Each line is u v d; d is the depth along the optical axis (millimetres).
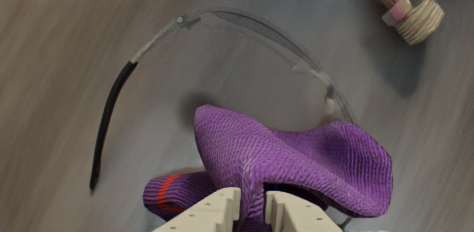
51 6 232
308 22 228
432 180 224
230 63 228
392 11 202
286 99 227
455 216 223
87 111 229
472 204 223
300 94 227
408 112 226
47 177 228
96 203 227
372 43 227
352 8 228
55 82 230
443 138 224
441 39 227
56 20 232
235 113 174
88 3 231
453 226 222
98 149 211
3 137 230
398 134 225
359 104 226
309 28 228
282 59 228
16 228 228
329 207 225
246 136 151
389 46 227
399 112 226
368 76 227
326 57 228
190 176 206
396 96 226
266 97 227
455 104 225
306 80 227
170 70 229
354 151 175
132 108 229
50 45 231
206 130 168
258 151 140
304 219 104
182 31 230
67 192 228
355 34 228
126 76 199
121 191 227
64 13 232
